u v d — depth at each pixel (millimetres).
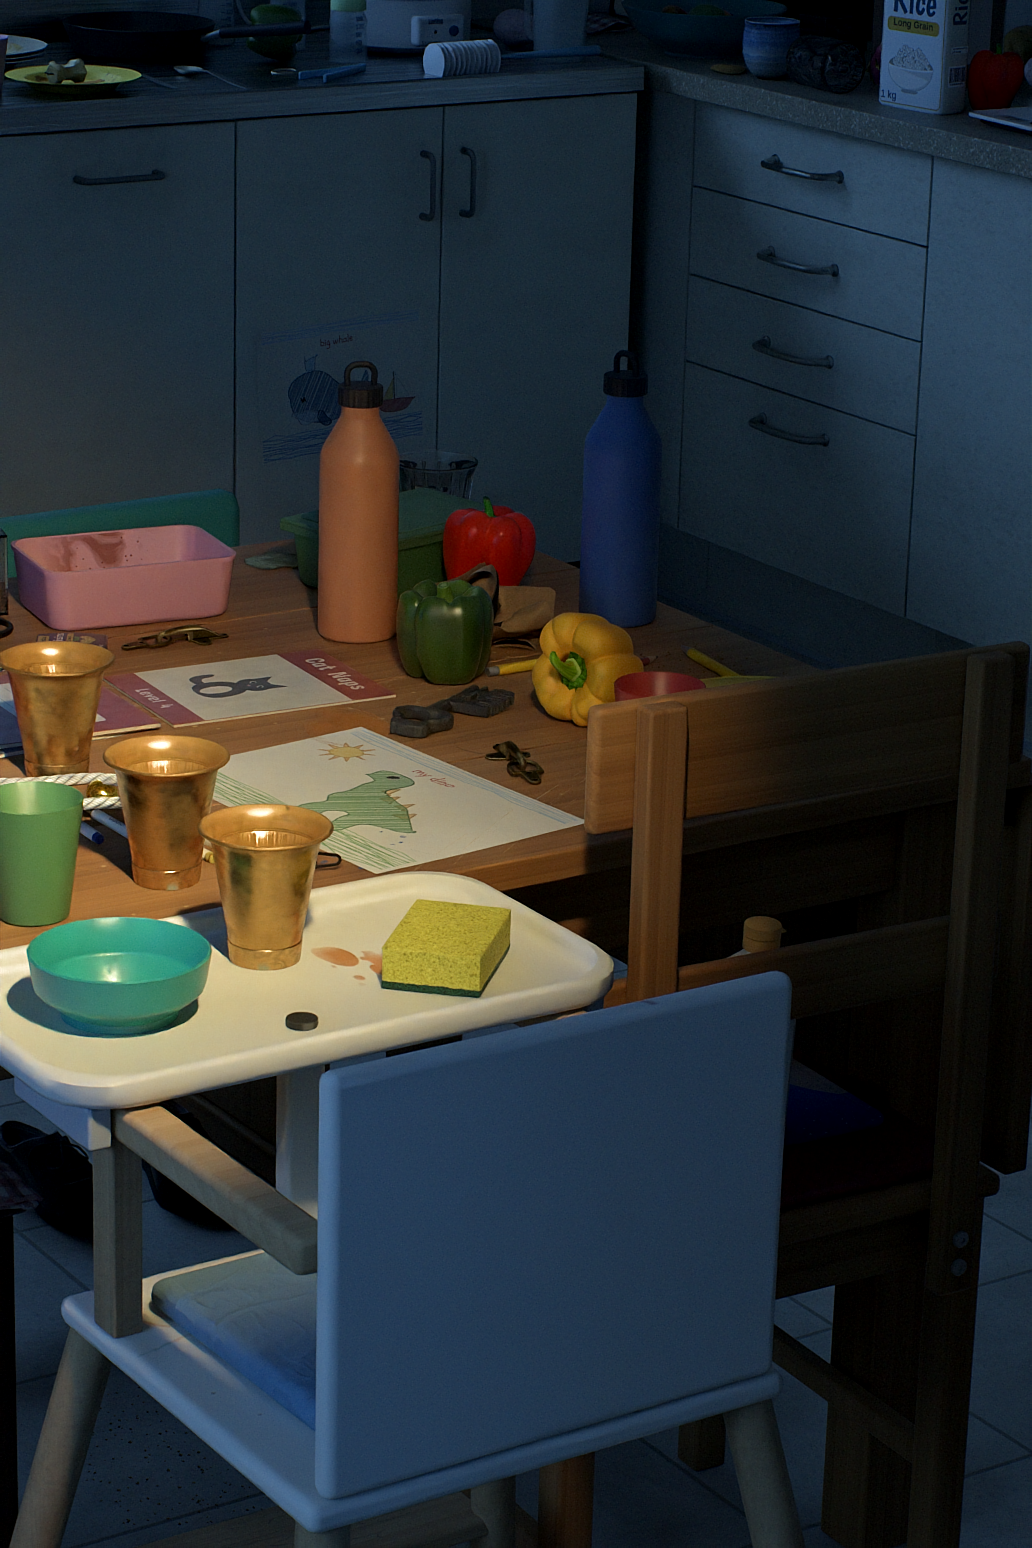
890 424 5700
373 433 3385
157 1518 3426
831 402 5812
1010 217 5399
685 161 6033
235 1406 2413
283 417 5795
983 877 2974
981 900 2980
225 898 2627
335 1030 2500
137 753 2835
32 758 3037
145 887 2816
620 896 3031
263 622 3492
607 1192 2348
